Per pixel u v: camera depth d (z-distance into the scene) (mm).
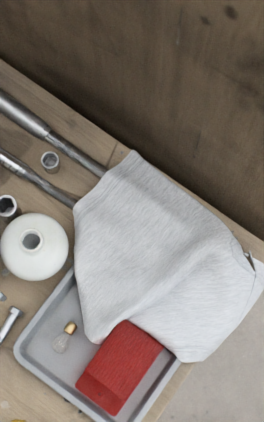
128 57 1097
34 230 1221
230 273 1278
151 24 960
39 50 1323
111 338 1279
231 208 1391
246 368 2058
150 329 1243
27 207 1330
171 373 1245
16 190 1336
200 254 1261
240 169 1193
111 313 1233
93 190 1323
